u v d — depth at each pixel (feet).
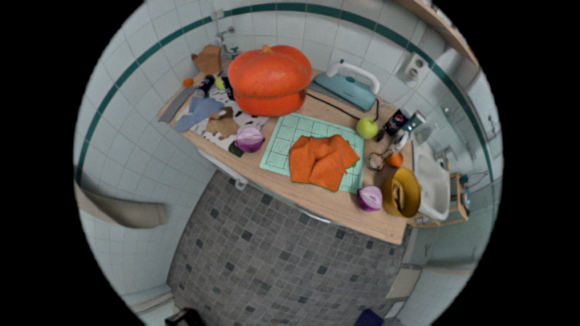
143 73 0.792
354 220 0.973
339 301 2.460
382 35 0.811
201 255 2.981
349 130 1.323
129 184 1.186
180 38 0.989
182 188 2.841
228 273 2.846
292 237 3.444
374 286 2.569
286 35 1.446
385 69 1.218
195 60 1.377
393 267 2.795
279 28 1.351
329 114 1.411
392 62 1.057
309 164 1.129
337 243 3.362
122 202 0.933
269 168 1.127
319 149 1.106
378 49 1.027
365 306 2.188
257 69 0.732
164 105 1.531
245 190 3.944
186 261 2.781
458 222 1.091
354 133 1.310
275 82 0.786
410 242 3.025
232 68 0.858
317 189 1.076
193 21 0.910
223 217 3.571
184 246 3.006
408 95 1.284
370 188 0.917
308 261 3.149
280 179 1.102
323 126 1.324
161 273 1.961
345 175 1.121
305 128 1.304
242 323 1.918
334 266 3.058
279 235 3.457
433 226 2.151
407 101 1.375
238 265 3.000
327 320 2.076
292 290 2.730
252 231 3.467
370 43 1.018
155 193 1.936
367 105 1.370
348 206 1.021
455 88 0.495
